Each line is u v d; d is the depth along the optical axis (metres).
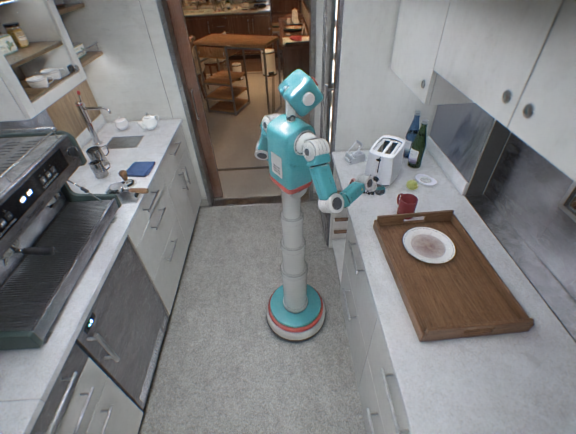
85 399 1.204
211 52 4.214
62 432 1.077
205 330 2.103
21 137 1.319
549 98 0.704
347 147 2.013
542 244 1.286
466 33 0.998
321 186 1.211
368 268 1.302
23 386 0.998
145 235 1.790
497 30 0.858
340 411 1.713
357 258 1.533
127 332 1.537
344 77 1.731
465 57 1.011
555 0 0.675
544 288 1.198
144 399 1.676
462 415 0.893
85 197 1.545
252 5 6.773
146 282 1.770
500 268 1.276
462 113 1.604
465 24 1.001
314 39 2.180
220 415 1.720
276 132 1.247
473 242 1.325
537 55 0.730
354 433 1.634
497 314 1.111
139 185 1.820
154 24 2.085
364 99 1.816
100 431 1.284
